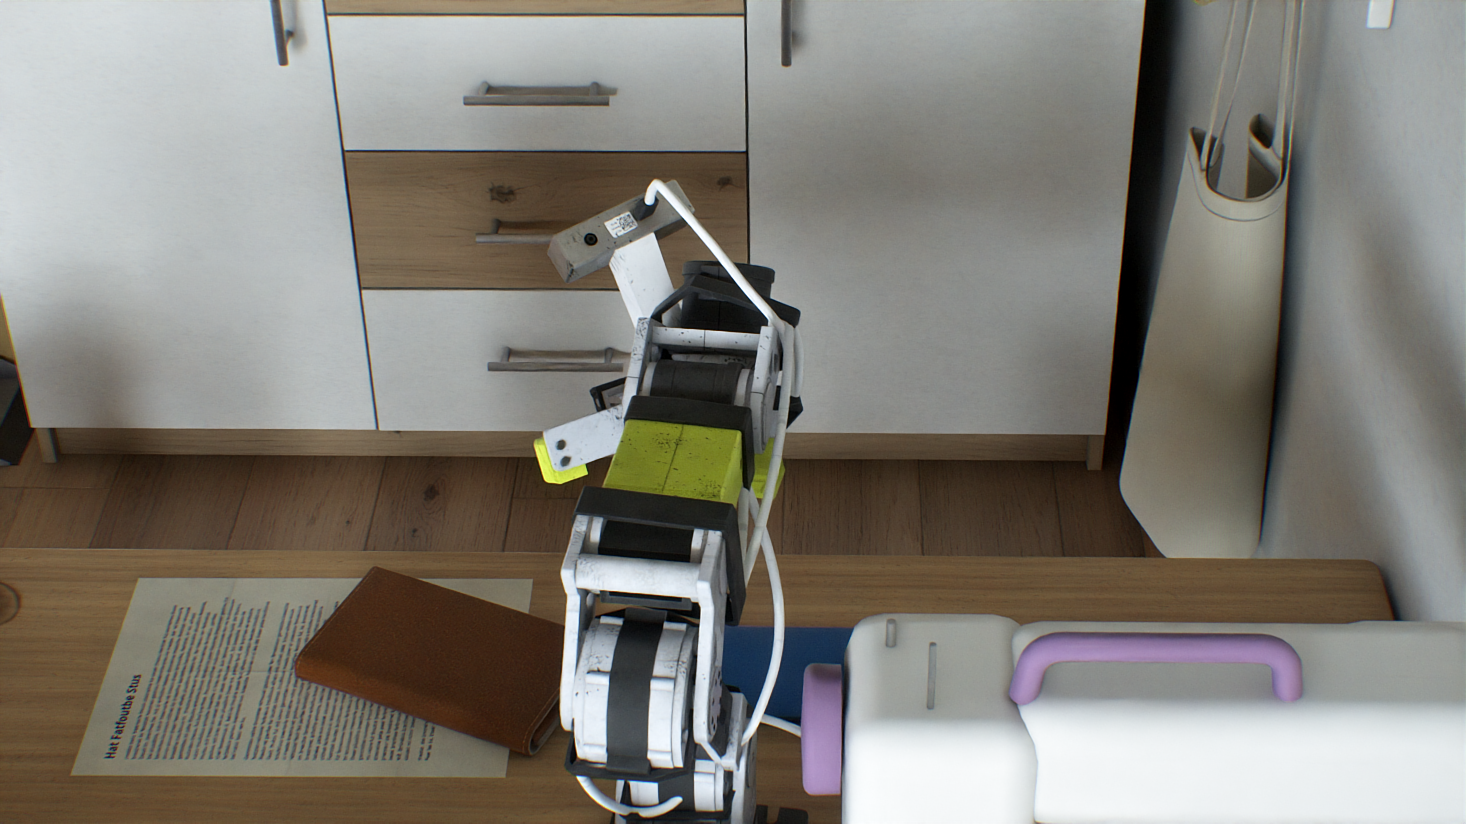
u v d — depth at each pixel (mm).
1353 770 1279
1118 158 2851
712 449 1341
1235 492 2253
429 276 2977
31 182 2916
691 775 1439
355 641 1722
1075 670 1304
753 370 1463
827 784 1317
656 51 2787
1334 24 2010
